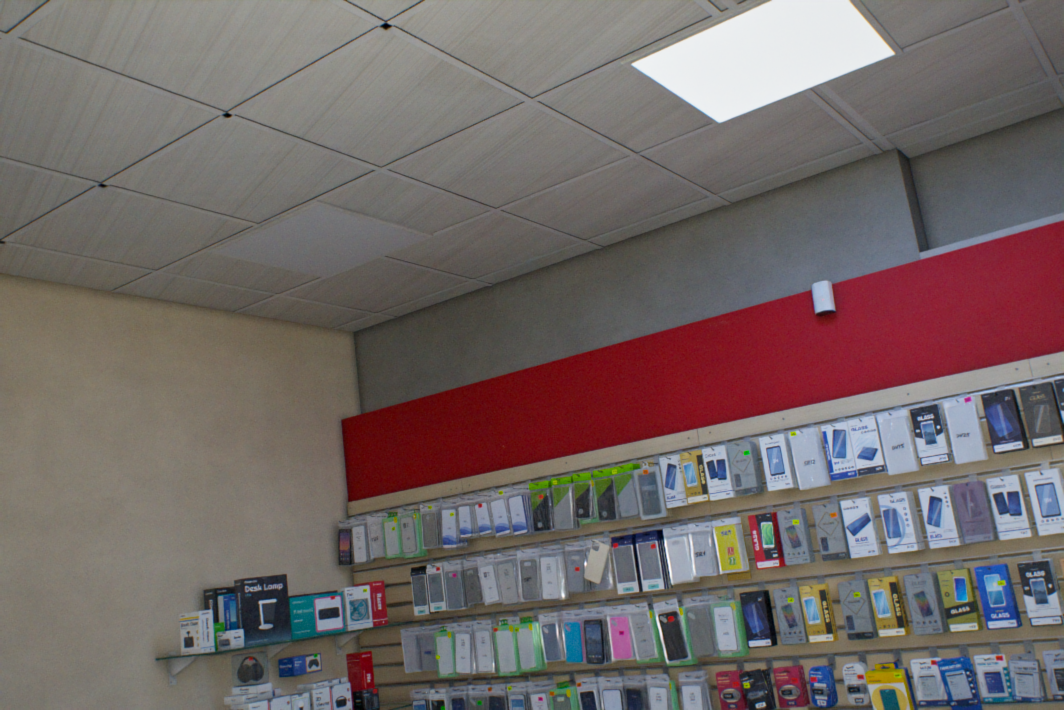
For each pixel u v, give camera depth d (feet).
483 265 14.371
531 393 14.136
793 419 11.816
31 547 11.795
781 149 11.601
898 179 11.924
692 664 11.968
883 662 10.940
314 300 15.091
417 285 14.897
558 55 8.868
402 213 12.040
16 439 11.947
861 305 11.558
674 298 13.497
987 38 9.589
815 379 11.781
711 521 12.282
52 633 11.760
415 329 16.168
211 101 8.879
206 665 13.286
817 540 11.500
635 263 13.909
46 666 11.617
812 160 12.128
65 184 10.122
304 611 13.682
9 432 11.900
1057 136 11.452
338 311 15.685
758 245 12.873
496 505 13.824
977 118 11.445
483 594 13.815
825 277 12.315
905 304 11.271
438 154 10.549
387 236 12.616
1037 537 10.200
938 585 10.570
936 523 10.476
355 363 16.849
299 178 10.695
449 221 12.497
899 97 10.629
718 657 12.045
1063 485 9.954
